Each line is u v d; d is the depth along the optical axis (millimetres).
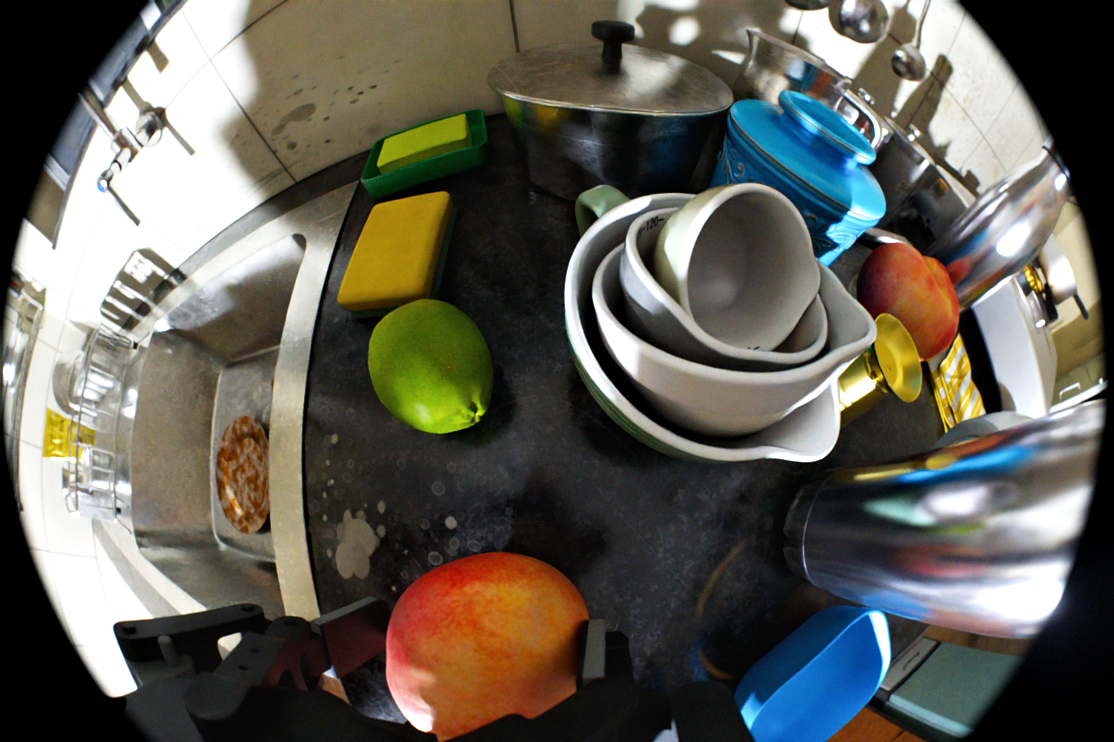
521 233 200
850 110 133
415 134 214
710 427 92
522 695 59
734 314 113
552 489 150
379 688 110
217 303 263
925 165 121
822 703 70
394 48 158
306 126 201
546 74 130
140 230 155
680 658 115
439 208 181
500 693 58
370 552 141
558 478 151
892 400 148
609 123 133
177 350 282
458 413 125
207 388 352
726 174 137
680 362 73
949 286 90
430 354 116
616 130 137
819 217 106
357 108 208
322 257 207
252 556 283
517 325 178
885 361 99
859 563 67
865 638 78
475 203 213
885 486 71
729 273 116
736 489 143
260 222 249
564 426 159
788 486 140
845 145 76
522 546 141
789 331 93
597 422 159
